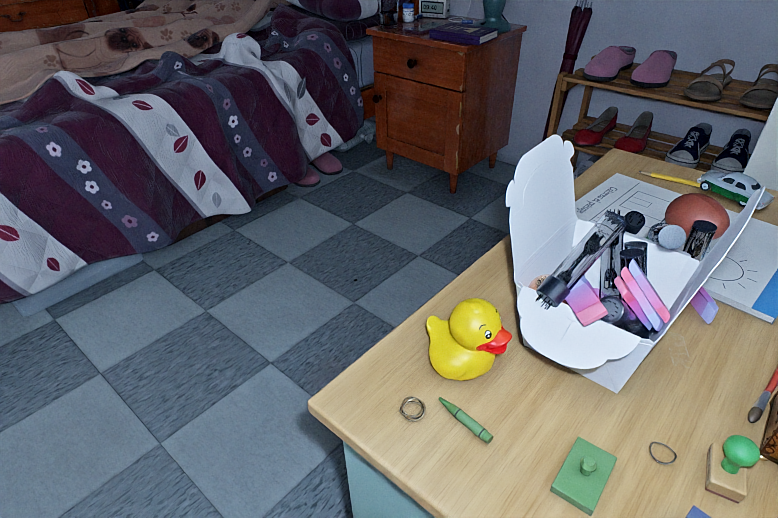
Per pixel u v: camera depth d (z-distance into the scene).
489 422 0.428
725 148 1.460
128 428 1.102
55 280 1.335
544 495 0.376
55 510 0.957
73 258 1.368
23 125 1.257
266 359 1.260
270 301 1.438
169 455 1.047
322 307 1.413
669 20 1.507
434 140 1.834
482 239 1.673
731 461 0.362
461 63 1.598
